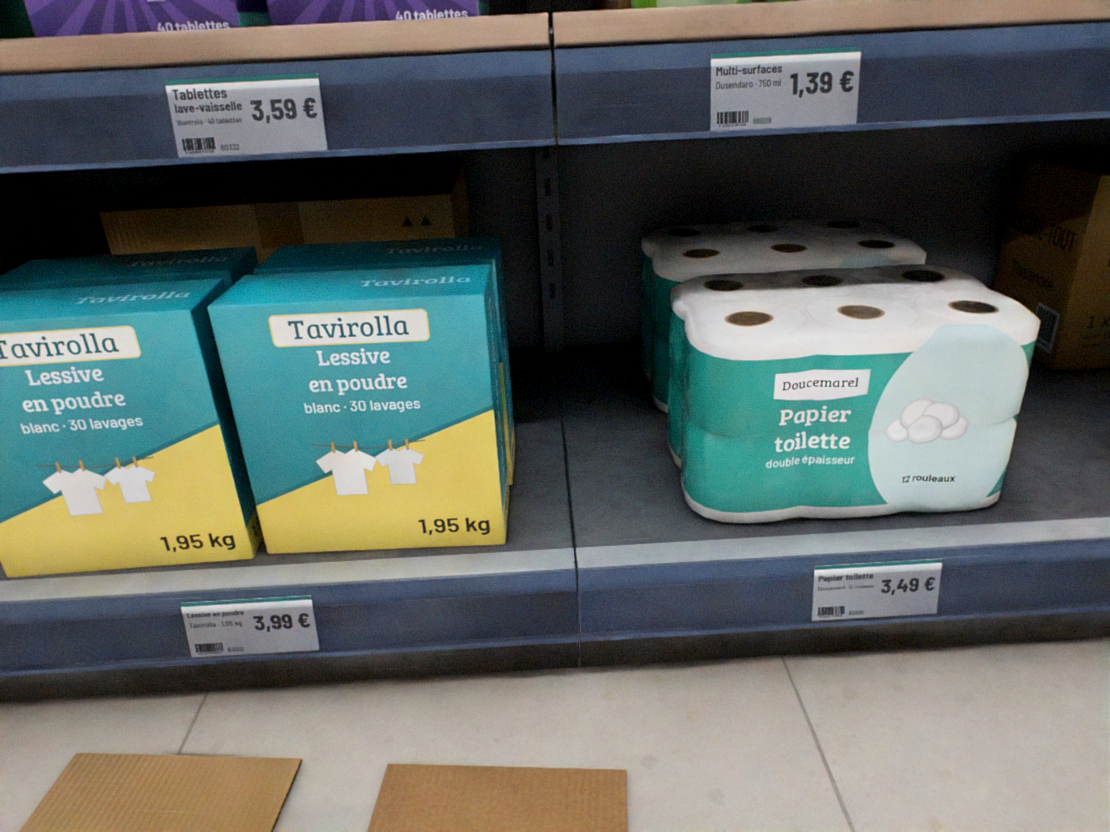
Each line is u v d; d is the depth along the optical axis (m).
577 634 0.772
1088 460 0.891
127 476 0.742
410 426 0.736
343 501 0.771
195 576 0.770
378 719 0.798
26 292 0.747
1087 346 1.092
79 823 0.697
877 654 0.848
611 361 1.205
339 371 0.711
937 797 0.693
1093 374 1.091
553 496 0.872
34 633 0.756
